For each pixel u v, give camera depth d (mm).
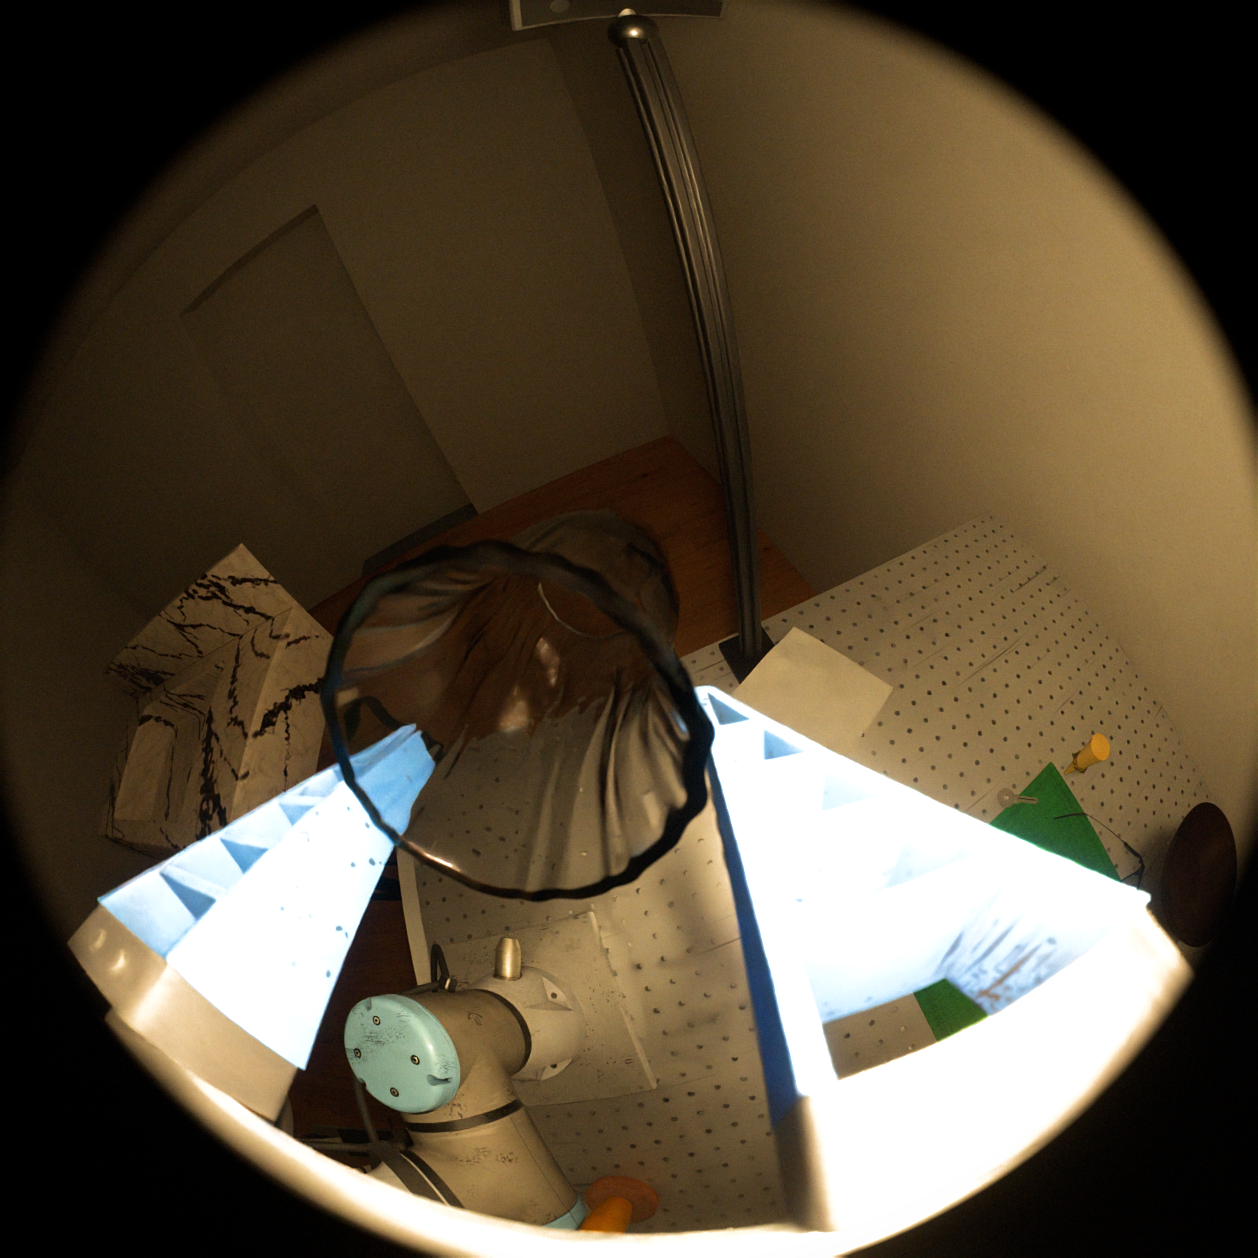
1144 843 210
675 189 155
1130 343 200
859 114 301
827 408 989
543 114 980
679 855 405
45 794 631
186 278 816
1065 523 453
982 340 449
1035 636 422
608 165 1166
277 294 1263
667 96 108
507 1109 154
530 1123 156
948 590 499
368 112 680
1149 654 332
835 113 334
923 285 490
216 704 661
